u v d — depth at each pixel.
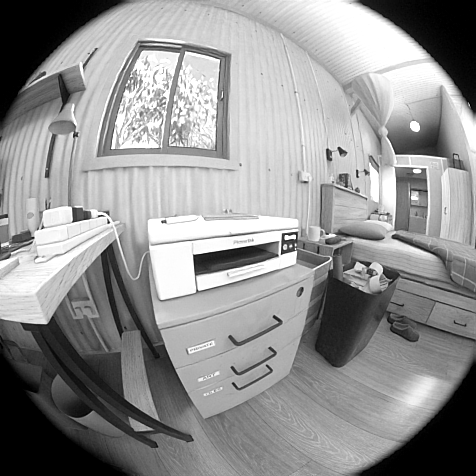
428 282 0.563
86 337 0.508
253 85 0.801
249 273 0.392
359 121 2.011
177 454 0.146
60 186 0.391
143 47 0.375
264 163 0.963
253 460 0.153
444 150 1.333
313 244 0.991
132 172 0.586
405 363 0.368
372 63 0.783
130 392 0.274
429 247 0.599
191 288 0.320
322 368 0.584
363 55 0.710
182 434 0.220
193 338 0.266
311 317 0.826
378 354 0.537
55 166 0.347
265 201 1.012
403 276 0.759
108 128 0.501
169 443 0.192
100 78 0.311
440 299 0.440
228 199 0.886
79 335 0.483
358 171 1.850
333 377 0.508
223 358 0.317
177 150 0.707
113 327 0.617
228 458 0.163
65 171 0.389
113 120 0.501
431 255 0.559
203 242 0.319
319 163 1.292
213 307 0.287
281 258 0.452
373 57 0.643
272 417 0.361
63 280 0.093
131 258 0.656
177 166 0.700
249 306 0.328
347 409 0.299
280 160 1.032
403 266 0.754
